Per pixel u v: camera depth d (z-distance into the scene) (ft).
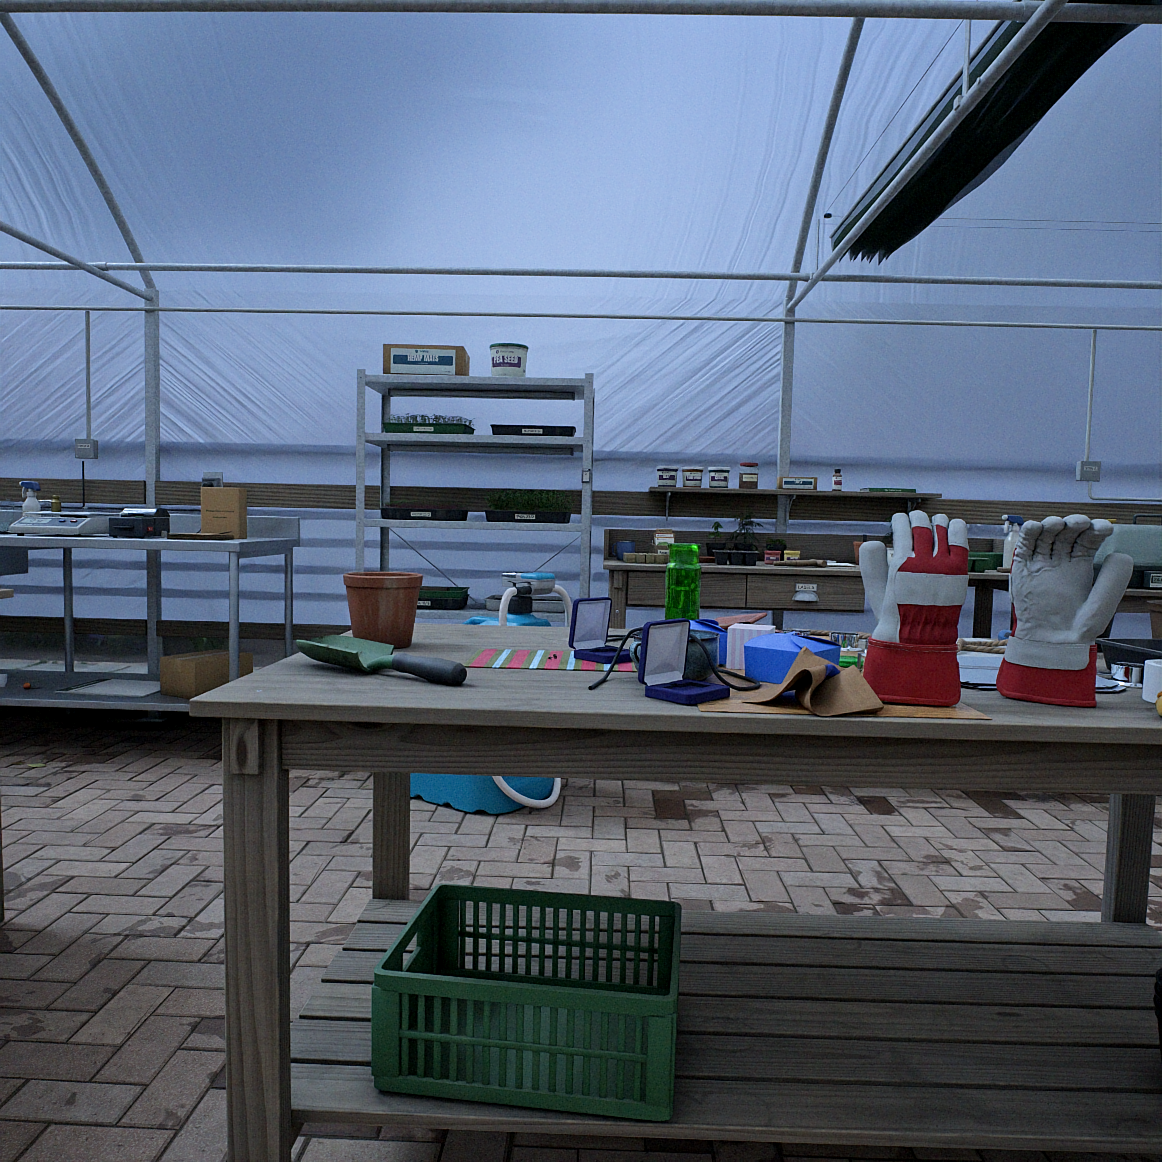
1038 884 8.455
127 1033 5.689
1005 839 9.675
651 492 13.733
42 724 13.755
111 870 8.265
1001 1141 3.706
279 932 3.575
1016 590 3.749
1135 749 3.451
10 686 12.669
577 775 3.516
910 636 3.559
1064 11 5.732
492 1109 3.809
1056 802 11.032
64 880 8.012
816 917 5.767
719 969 5.065
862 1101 3.916
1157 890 8.362
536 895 4.720
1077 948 5.400
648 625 3.649
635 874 8.506
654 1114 3.723
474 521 12.762
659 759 3.503
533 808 10.384
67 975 6.377
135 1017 5.872
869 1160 4.709
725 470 13.250
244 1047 3.595
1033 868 8.853
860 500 13.658
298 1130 4.024
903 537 3.640
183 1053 5.494
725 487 13.295
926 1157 4.741
